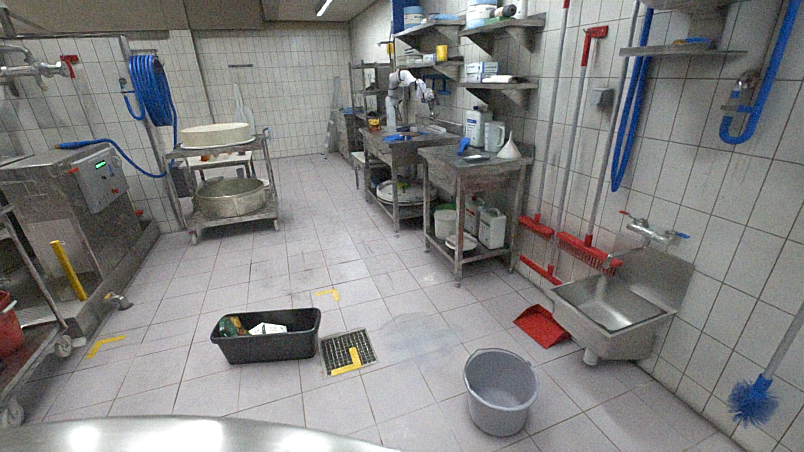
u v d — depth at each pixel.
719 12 1.168
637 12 1.388
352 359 1.860
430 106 2.997
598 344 1.468
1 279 2.154
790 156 1.067
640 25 1.442
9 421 1.460
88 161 2.324
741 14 1.118
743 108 1.084
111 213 2.612
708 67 1.238
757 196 1.168
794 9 0.969
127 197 2.922
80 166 2.221
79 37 2.696
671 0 1.133
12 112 2.715
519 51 2.177
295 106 6.408
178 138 5.931
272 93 6.189
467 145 2.434
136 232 2.977
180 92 5.689
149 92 2.900
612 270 1.740
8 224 1.635
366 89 4.711
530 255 2.436
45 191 2.055
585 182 1.870
